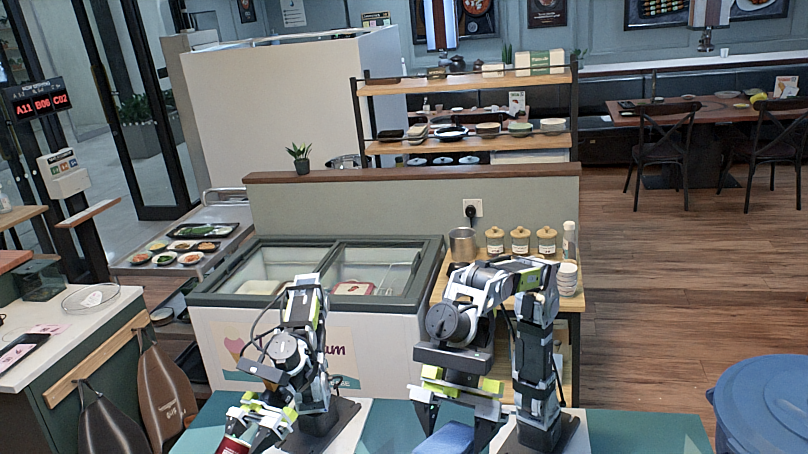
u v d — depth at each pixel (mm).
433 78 2620
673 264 3822
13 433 1877
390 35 3655
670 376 2803
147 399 2195
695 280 3605
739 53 6105
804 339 2957
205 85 3389
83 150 9248
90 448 1937
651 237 4227
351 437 1388
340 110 3238
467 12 6499
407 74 7009
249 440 1429
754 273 3609
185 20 5349
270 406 1134
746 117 4341
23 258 2308
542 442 1256
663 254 3965
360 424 1427
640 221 4506
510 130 2571
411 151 2614
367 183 2612
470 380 933
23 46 3845
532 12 6402
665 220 4475
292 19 7055
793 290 3386
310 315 1337
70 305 2195
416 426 1414
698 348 2980
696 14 4402
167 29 10380
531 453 1271
